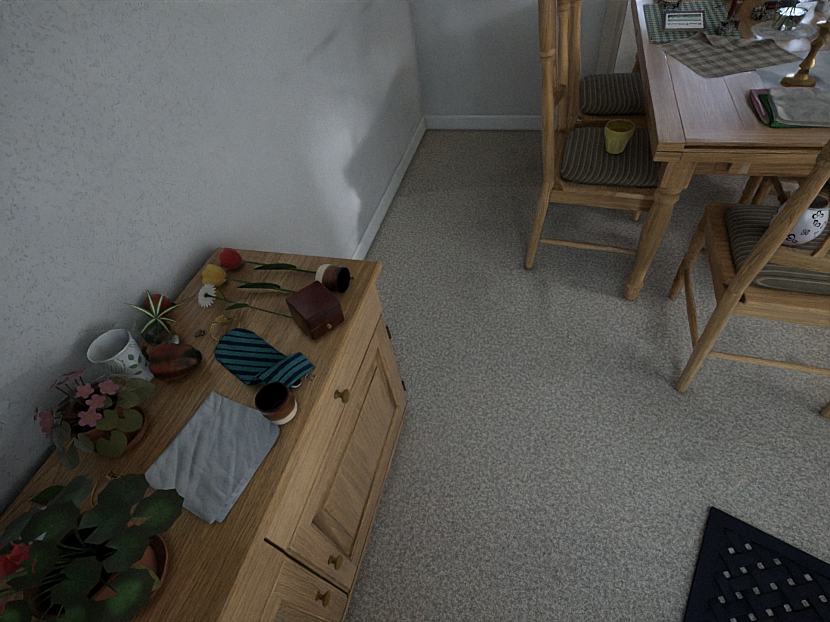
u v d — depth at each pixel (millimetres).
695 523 1269
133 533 544
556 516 1324
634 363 1631
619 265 1961
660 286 1855
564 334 1753
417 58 2676
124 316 960
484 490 1398
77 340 867
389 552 1314
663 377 1580
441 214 2359
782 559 1186
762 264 1097
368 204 2206
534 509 1344
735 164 1254
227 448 780
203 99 1105
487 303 1908
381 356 1223
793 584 1153
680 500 1312
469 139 2839
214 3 1105
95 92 847
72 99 809
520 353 1719
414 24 2538
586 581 1209
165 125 1006
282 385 791
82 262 859
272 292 1037
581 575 1219
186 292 1074
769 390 1502
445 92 2790
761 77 1390
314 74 1588
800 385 1501
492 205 2357
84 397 708
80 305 865
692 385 1547
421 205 2434
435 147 2825
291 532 819
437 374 1702
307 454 846
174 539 693
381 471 1330
